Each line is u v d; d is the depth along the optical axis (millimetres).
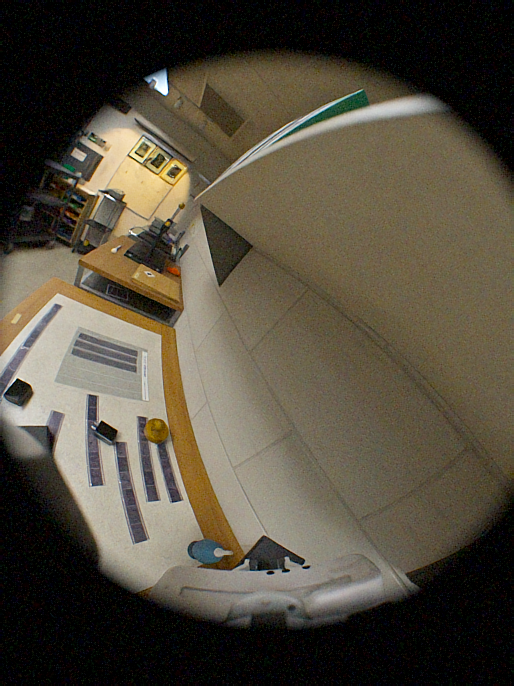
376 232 66
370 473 183
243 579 62
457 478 103
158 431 344
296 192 84
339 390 262
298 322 354
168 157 1430
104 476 177
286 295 398
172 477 294
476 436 103
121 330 501
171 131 1159
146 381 456
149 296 663
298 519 207
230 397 407
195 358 573
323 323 318
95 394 284
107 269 494
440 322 74
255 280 494
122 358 433
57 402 184
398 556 92
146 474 253
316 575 63
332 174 51
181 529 198
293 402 304
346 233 90
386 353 233
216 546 160
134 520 154
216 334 530
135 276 611
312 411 277
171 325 823
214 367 484
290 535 197
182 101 661
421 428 165
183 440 406
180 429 429
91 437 210
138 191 1573
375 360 241
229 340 477
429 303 73
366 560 65
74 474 131
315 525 187
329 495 202
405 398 194
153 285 689
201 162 1743
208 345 541
